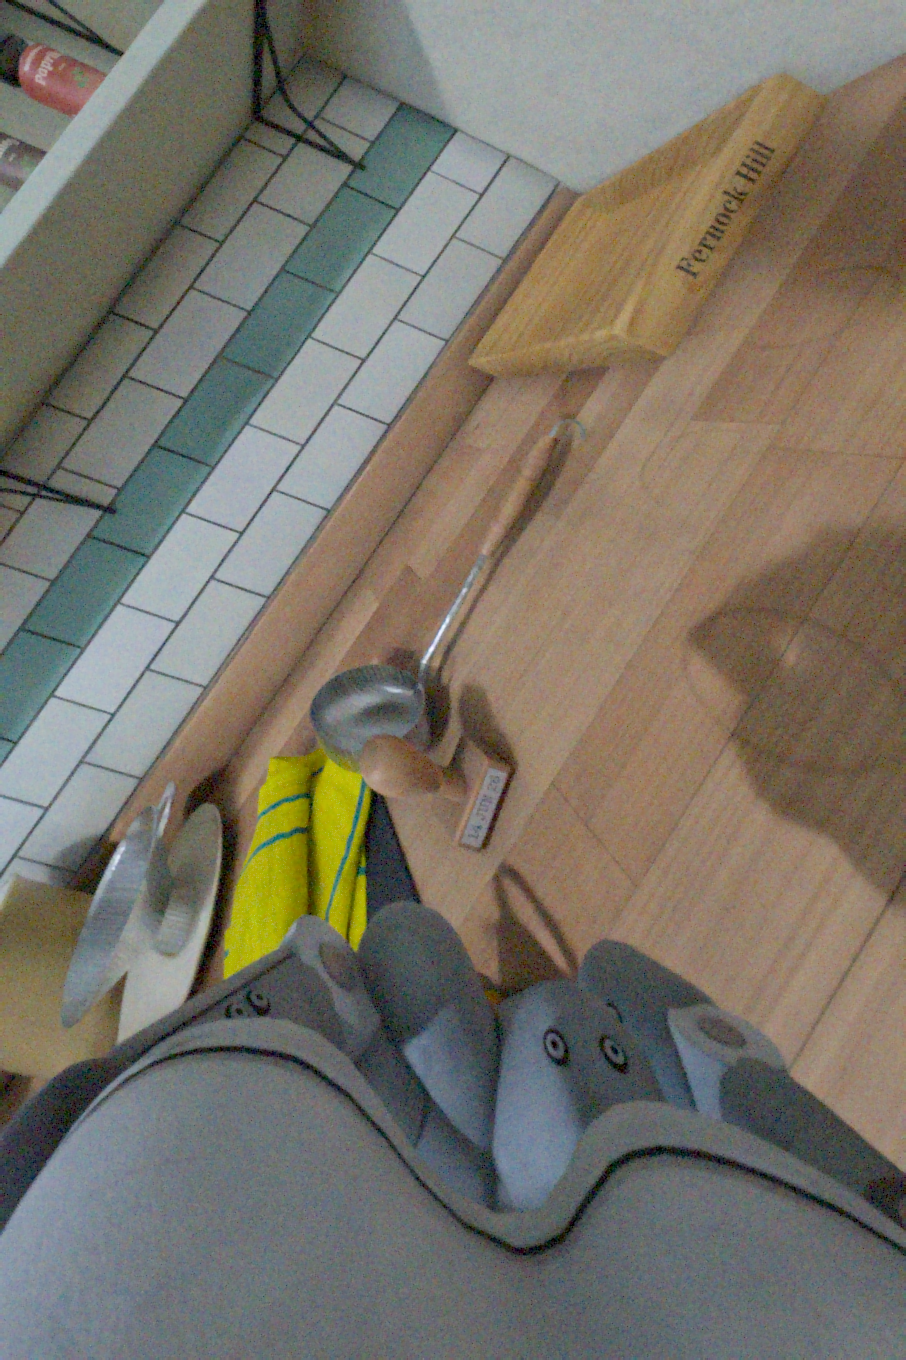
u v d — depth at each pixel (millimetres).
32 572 482
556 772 210
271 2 376
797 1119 66
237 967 251
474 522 384
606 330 310
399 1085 64
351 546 508
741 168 318
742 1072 73
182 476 498
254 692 499
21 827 486
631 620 223
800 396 220
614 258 441
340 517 506
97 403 486
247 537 507
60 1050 356
